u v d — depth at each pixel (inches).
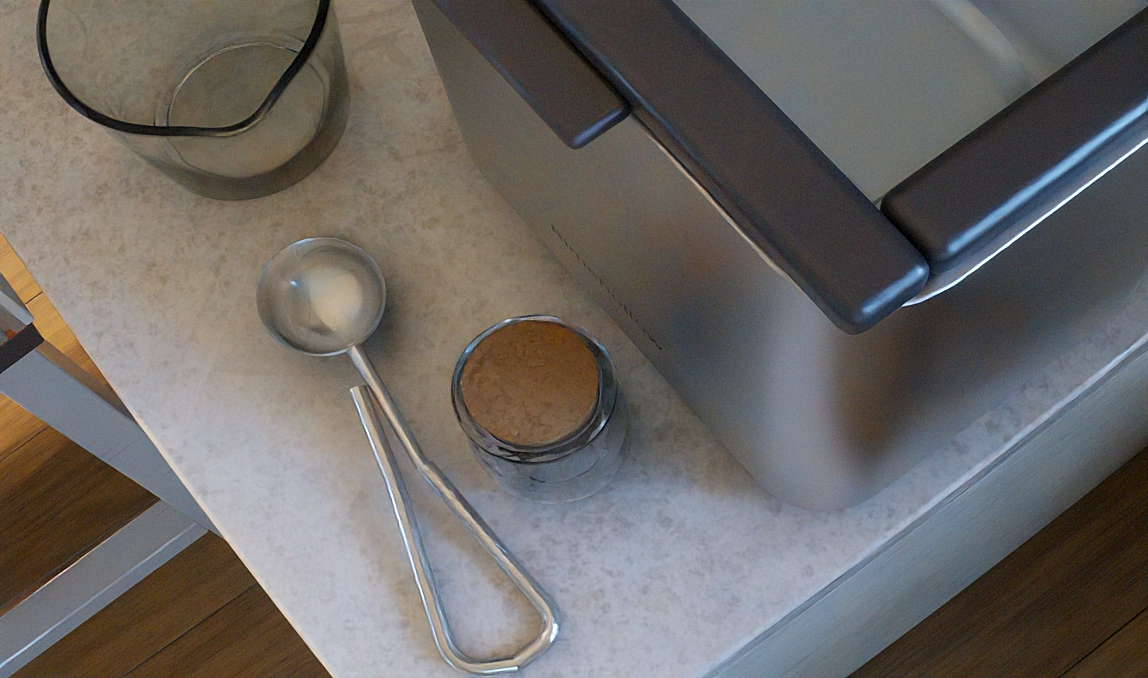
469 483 27.05
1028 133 16.03
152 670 62.69
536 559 26.61
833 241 15.84
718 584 26.28
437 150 28.84
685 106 16.37
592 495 26.85
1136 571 61.10
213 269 28.49
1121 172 17.19
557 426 23.77
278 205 28.75
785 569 26.27
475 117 24.76
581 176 21.28
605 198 20.98
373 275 27.65
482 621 26.37
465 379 24.13
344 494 27.15
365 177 28.79
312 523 27.04
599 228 22.67
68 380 41.80
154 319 28.30
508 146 24.14
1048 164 15.93
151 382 27.96
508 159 24.88
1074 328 24.73
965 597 61.34
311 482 27.24
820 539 26.37
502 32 17.06
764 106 16.32
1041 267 18.71
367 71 29.40
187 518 55.54
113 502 64.81
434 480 26.48
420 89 29.21
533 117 21.23
